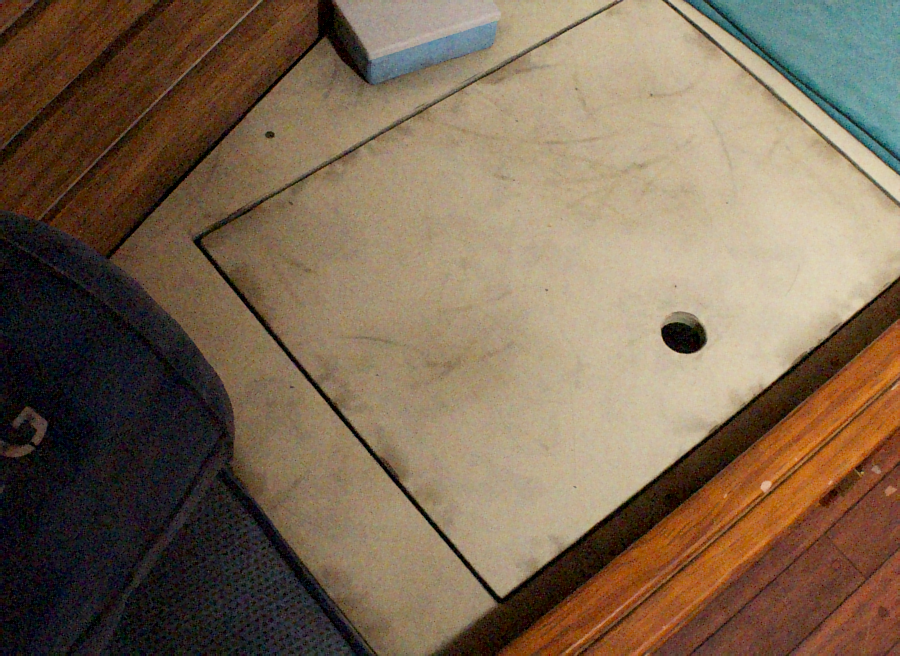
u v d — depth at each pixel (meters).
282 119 0.769
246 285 0.703
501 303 0.711
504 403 0.677
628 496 0.654
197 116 0.744
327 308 0.700
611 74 0.813
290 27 0.791
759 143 0.793
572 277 0.724
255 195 0.736
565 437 0.669
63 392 0.434
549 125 0.785
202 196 0.733
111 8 0.636
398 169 0.756
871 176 0.787
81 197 0.682
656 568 0.583
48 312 0.441
